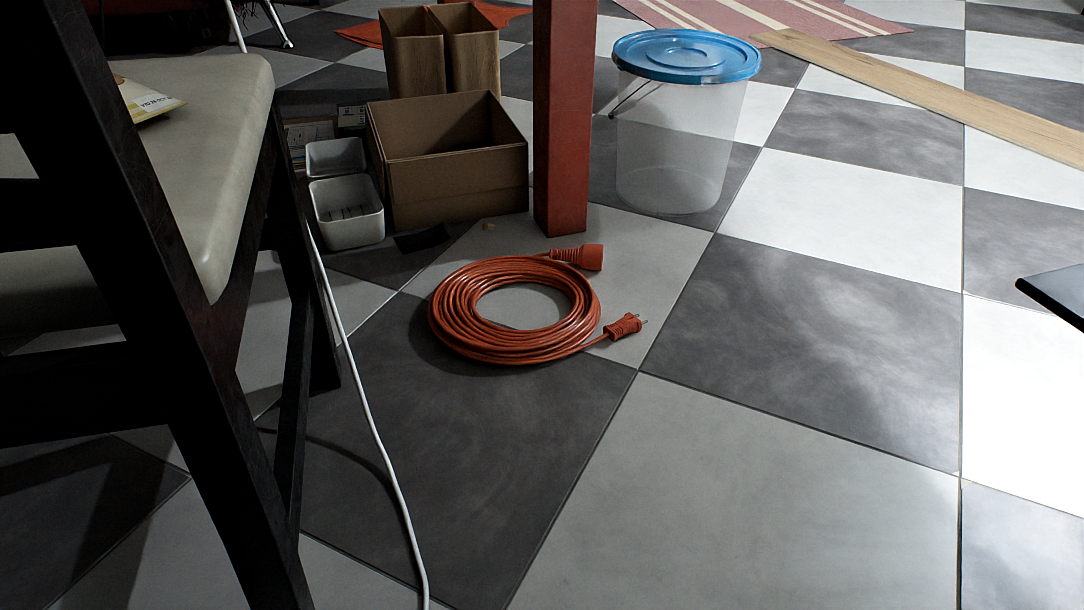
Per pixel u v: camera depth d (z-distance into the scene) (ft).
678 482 2.798
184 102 1.885
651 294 3.813
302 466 2.209
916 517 2.675
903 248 4.208
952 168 5.081
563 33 3.518
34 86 0.928
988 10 8.576
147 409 1.403
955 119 5.785
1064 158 5.159
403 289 3.829
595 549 2.553
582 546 2.562
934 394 3.212
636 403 3.149
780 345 3.479
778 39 7.408
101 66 1.009
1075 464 2.890
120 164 1.034
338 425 3.027
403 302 3.736
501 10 8.387
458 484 2.781
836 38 7.553
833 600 2.402
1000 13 8.470
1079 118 5.854
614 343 3.480
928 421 3.076
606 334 3.451
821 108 5.983
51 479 2.784
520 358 3.304
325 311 3.008
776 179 4.918
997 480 2.820
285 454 2.132
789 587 2.439
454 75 4.948
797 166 5.086
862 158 5.201
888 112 5.925
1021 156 5.253
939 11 8.520
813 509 2.701
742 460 2.891
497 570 2.482
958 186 4.857
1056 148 5.297
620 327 3.479
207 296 1.418
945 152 5.298
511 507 2.696
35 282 1.311
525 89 6.284
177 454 2.891
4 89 0.922
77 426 1.389
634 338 3.512
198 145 1.754
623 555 2.534
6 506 2.680
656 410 3.115
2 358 1.321
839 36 7.613
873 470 2.855
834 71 6.701
